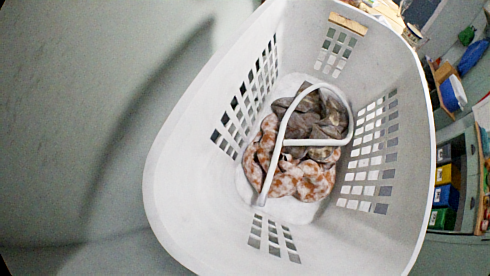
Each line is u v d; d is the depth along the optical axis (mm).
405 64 236
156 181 144
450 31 652
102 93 180
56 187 118
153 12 192
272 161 344
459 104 666
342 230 250
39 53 53
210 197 247
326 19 319
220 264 119
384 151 248
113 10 127
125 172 290
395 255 113
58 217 115
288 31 369
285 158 380
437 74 990
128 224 338
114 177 260
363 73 377
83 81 138
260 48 282
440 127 1059
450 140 693
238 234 200
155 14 199
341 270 152
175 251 116
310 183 351
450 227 452
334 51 550
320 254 207
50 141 104
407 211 138
